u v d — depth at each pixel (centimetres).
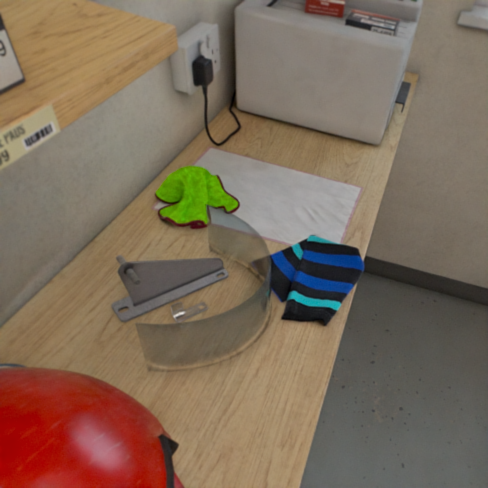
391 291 203.6
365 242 85.9
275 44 101.2
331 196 94.9
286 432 57.9
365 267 207.8
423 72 145.5
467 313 199.8
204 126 108.5
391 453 151.5
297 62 102.4
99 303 68.6
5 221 60.2
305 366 65.0
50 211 67.2
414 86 138.8
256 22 99.3
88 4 41.3
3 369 37.9
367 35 97.5
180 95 94.0
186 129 100.1
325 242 80.9
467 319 197.3
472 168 162.4
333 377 168.6
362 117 106.7
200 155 99.6
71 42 35.8
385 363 175.9
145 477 34.2
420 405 165.2
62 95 30.4
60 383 36.3
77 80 31.9
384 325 189.2
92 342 63.9
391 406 163.3
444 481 147.7
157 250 77.7
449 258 192.1
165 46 40.3
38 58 33.3
